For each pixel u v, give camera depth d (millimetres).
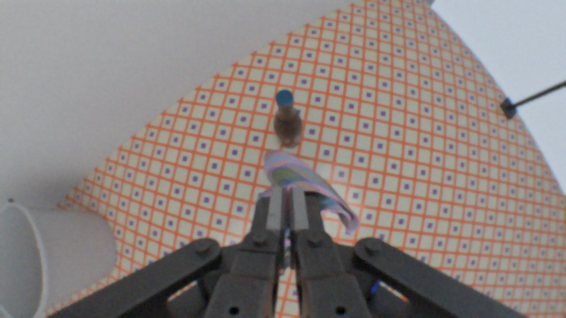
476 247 435
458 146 492
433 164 490
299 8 516
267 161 309
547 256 397
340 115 533
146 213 523
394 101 529
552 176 440
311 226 82
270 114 546
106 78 357
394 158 502
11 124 265
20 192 396
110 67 344
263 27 516
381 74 546
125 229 518
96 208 537
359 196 493
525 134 476
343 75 553
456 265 433
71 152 440
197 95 574
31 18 183
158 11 314
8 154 300
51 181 459
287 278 468
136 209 527
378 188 492
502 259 417
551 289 374
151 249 503
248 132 542
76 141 426
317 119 535
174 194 527
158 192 531
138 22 307
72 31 238
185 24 376
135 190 537
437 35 560
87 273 383
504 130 486
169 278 50
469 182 471
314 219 87
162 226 513
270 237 70
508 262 413
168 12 329
